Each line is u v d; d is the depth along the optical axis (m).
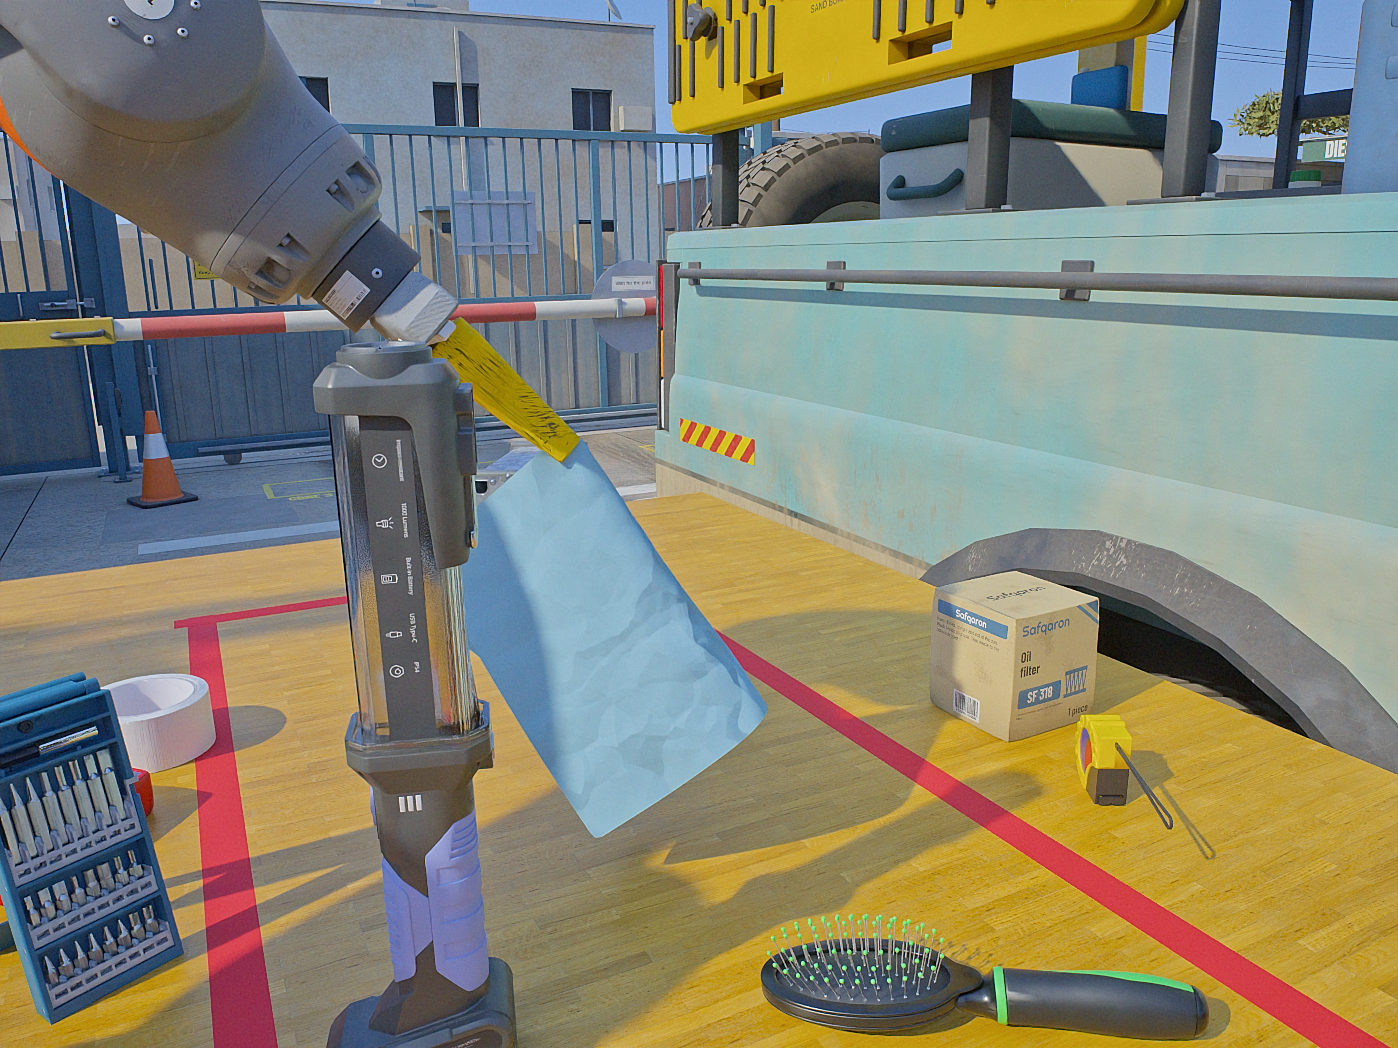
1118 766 0.738
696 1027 0.537
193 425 6.645
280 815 0.750
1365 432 0.890
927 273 1.324
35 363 6.292
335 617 1.171
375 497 0.427
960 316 1.350
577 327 7.647
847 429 1.571
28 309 6.202
